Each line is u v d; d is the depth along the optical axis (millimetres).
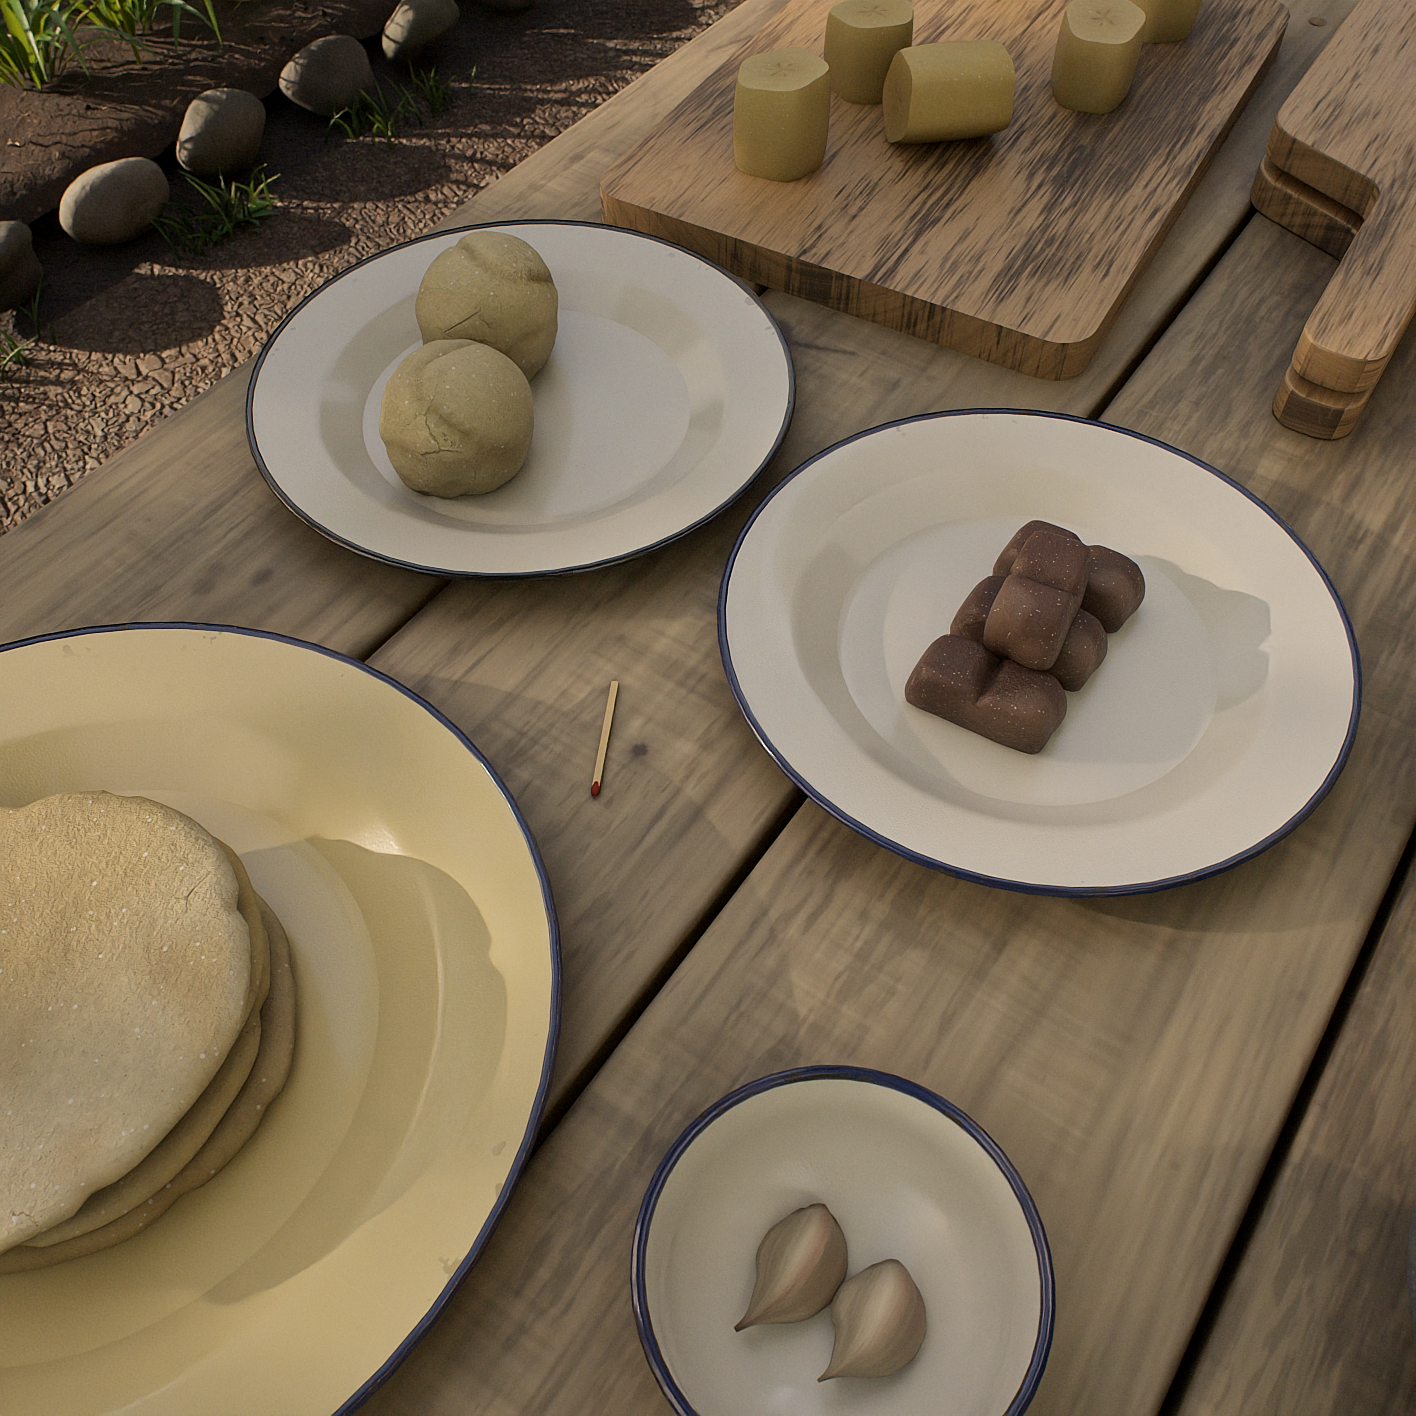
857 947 388
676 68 682
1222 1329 328
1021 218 574
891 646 453
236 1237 337
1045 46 661
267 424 496
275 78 2068
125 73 2036
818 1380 311
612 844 409
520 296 501
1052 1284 295
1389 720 438
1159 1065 367
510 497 495
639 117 654
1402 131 579
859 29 602
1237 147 641
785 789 421
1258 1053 369
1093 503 485
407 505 485
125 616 462
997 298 541
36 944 345
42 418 1676
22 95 1997
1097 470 487
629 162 598
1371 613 465
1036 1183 348
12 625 459
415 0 2109
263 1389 301
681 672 448
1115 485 484
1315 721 418
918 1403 311
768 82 564
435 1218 323
